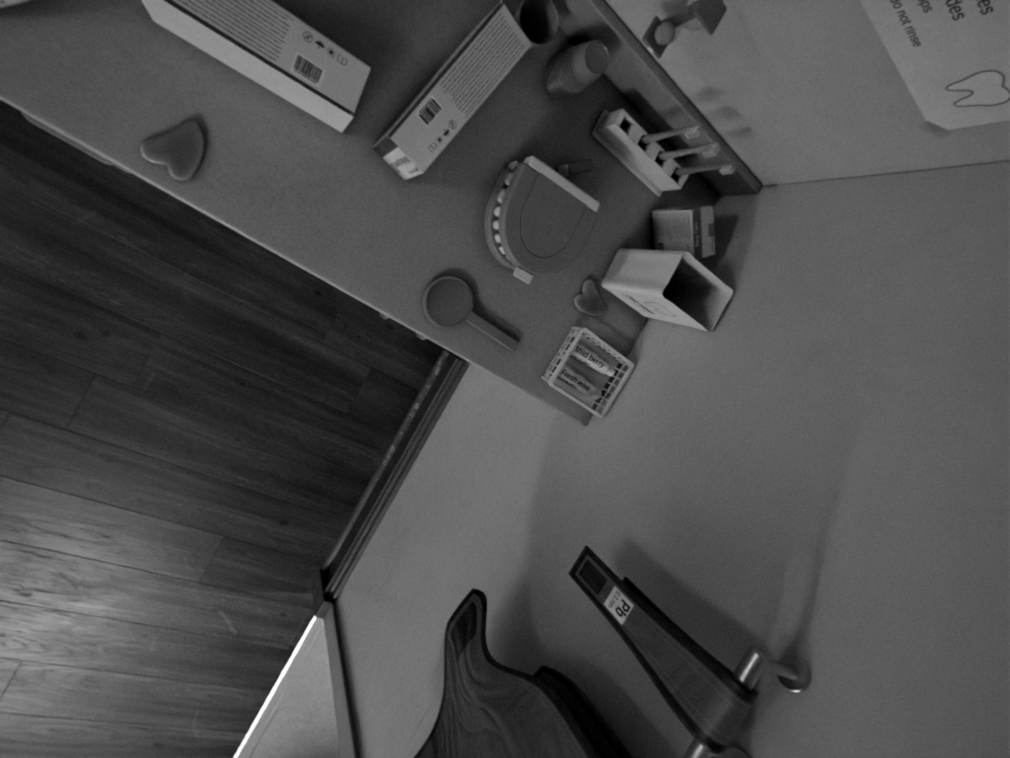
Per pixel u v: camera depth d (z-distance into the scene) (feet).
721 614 2.291
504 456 4.262
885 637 1.809
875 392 2.180
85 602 5.244
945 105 2.082
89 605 5.267
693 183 3.402
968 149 2.221
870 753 1.715
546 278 3.159
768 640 2.096
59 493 4.898
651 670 2.059
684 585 2.493
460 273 2.934
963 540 1.758
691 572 2.493
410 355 5.909
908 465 1.974
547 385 3.371
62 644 5.267
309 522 5.962
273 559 5.909
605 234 3.241
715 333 3.024
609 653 2.661
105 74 2.114
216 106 2.283
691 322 3.026
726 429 2.684
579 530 3.215
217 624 5.852
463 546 4.170
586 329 3.201
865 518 2.010
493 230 2.855
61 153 4.262
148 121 2.205
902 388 2.105
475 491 4.387
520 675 2.576
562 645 2.928
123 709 5.691
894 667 1.758
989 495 1.756
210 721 6.138
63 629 5.233
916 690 1.692
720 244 3.311
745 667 1.821
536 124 2.876
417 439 5.641
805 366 2.483
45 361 4.585
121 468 5.045
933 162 2.378
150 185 4.543
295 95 2.228
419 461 5.555
